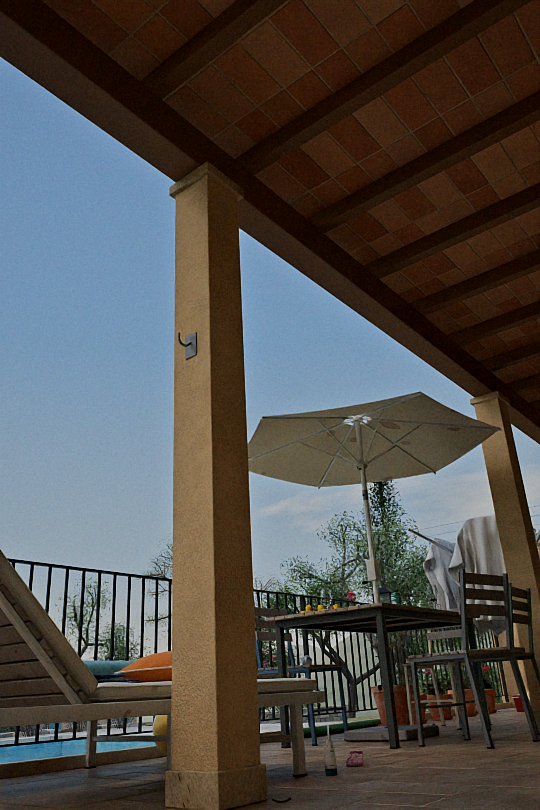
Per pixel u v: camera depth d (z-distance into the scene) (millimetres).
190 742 2011
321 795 2063
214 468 2301
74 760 3317
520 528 4808
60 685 1930
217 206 2815
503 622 5664
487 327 4760
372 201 3409
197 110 2943
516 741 3489
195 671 2079
